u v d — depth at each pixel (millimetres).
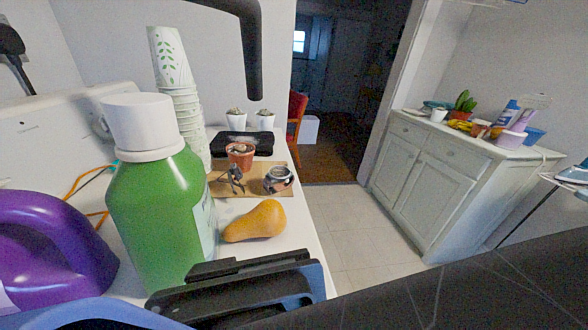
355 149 2896
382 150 1687
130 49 681
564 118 940
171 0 635
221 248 318
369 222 1584
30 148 354
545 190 1003
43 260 215
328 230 1473
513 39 1127
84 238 217
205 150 474
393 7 3371
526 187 1025
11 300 191
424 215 1269
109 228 333
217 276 126
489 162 919
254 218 319
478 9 1304
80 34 639
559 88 956
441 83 1566
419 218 1308
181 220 202
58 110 419
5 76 488
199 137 450
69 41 643
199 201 215
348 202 1787
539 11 1023
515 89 1118
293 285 104
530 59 1057
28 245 209
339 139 3209
